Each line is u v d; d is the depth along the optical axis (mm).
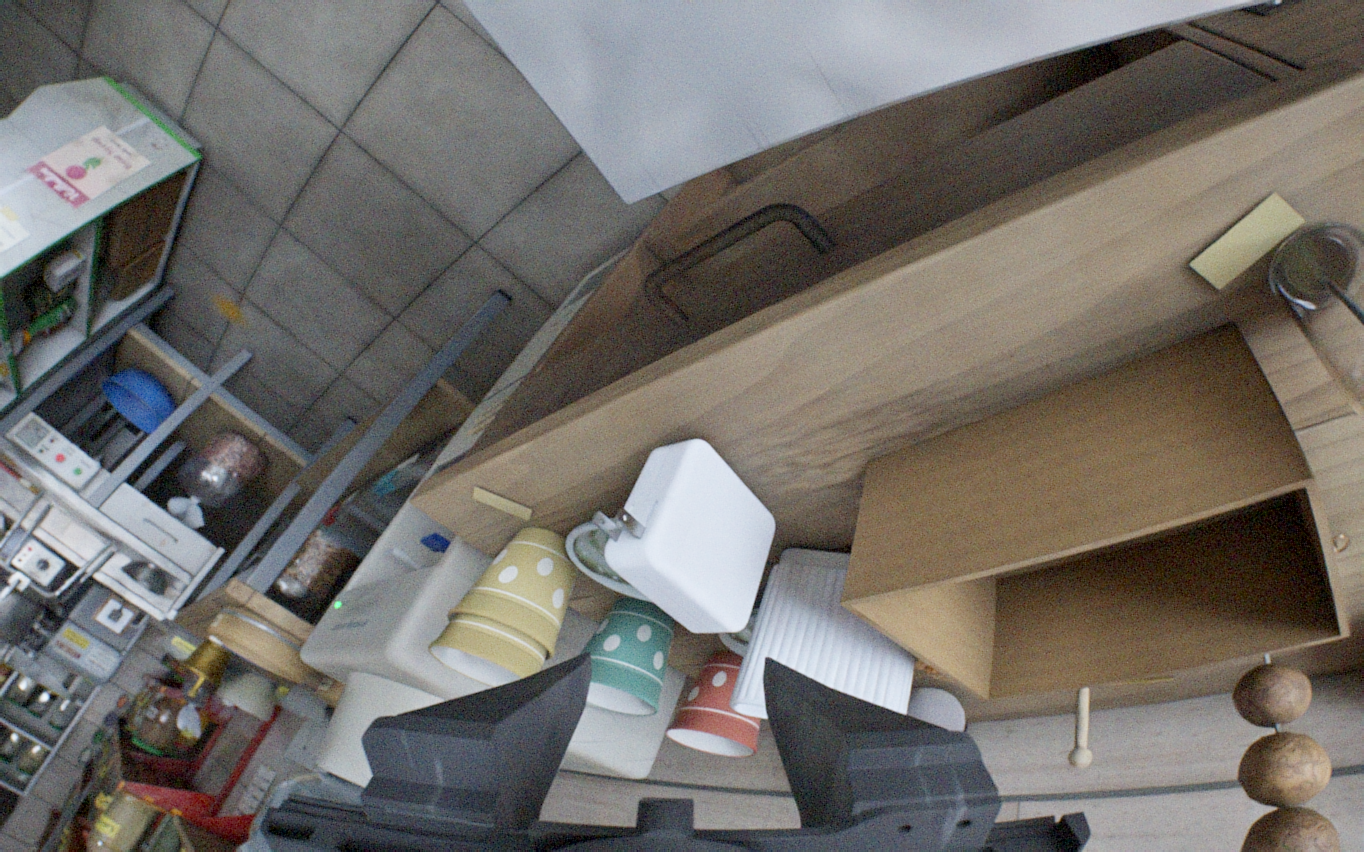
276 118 1185
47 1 1002
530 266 1356
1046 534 200
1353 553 249
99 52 1108
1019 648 300
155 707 2154
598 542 413
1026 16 125
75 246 1180
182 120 1236
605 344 467
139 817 1461
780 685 172
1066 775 437
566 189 1182
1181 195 167
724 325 334
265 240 1497
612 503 395
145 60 1111
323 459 1643
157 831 1549
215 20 1006
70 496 1387
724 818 625
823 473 322
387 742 122
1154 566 273
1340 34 152
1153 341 210
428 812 118
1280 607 209
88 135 1073
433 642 380
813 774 142
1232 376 179
